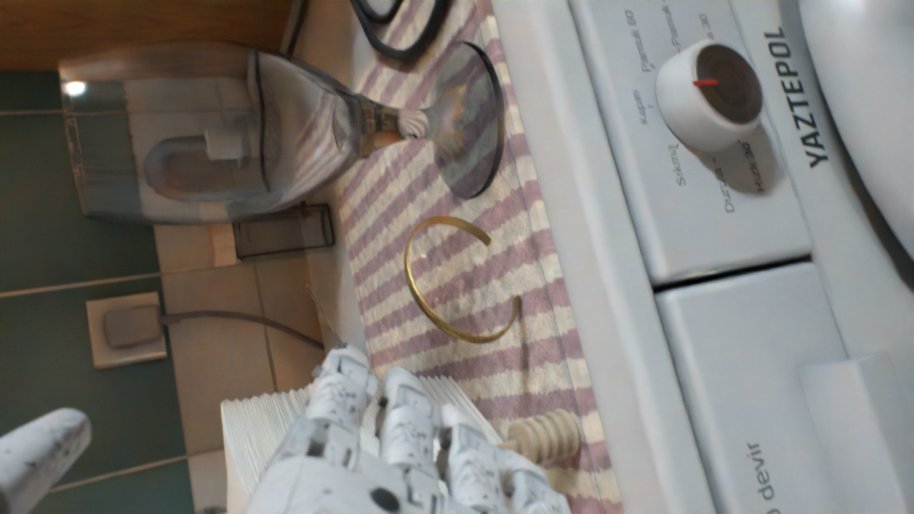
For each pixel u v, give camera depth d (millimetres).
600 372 267
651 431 245
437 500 129
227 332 724
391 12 401
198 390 697
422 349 433
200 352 708
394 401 168
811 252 311
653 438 245
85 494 632
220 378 709
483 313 346
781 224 298
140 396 673
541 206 288
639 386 248
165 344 661
